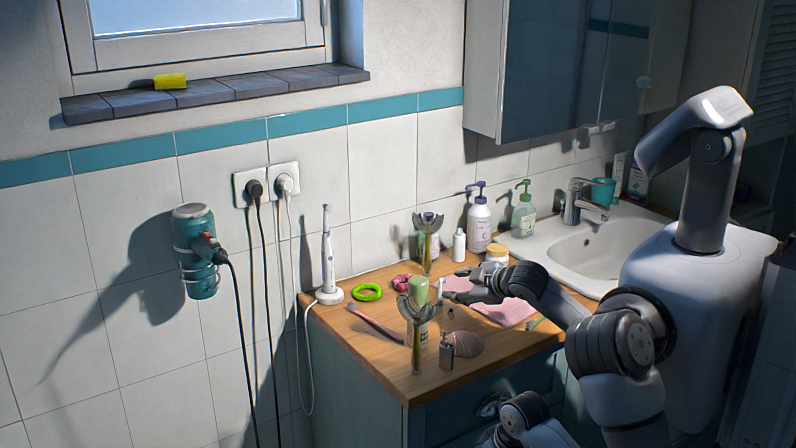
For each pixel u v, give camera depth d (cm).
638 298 94.4
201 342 152.1
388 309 155.7
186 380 153.3
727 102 92.8
